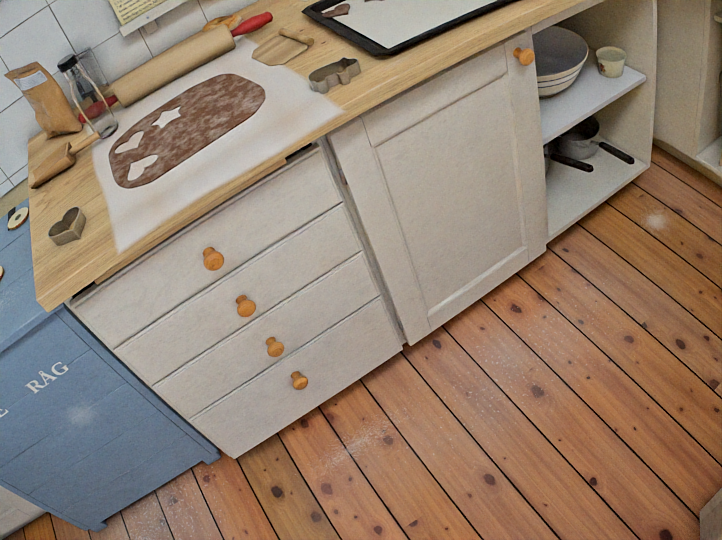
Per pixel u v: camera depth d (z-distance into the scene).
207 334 1.010
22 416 0.989
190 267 0.908
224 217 0.889
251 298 1.017
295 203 0.947
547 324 1.426
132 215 0.799
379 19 0.995
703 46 1.234
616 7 1.260
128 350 0.932
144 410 1.165
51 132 1.079
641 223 1.548
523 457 1.220
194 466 1.409
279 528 1.247
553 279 1.509
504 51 0.984
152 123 0.971
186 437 1.287
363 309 1.201
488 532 1.128
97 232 0.799
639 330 1.338
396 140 0.990
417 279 1.239
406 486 1.248
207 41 1.038
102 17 1.083
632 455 1.145
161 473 1.317
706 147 1.510
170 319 0.945
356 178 0.984
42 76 0.960
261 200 0.908
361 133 0.933
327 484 1.297
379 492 1.254
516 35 0.981
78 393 1.040
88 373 1.027
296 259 1.020
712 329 1.274
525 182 1.236
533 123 1.137
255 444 1.279
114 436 1.160
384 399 1.411
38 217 0.888
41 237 0.842
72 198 0.890
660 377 1.242
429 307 1.327
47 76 0.961
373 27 0.978
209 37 1.039
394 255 1.150
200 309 0.969
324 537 1.210
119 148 0.950
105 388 1.072
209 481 1.370
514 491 1.174
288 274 1.031
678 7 1.228
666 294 1.379
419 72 0.870
